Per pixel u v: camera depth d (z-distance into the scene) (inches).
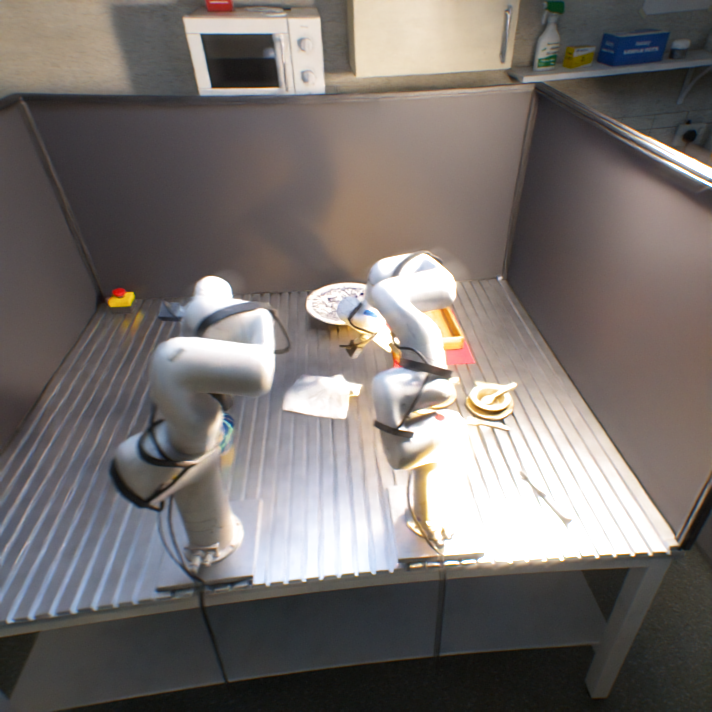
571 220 62.13
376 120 70.17
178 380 30.75
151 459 33.78
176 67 90.09
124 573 46.00
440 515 45.27
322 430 58.29
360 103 68.85
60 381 66.50
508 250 82.20
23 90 90.43
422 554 45.37
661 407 47.86
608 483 52.43
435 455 40.40
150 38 87.66
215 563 45.17
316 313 75.00
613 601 72.61
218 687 65.27
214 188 73.46
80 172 71.15
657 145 46.03
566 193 63.10
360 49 79.45
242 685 65.30
